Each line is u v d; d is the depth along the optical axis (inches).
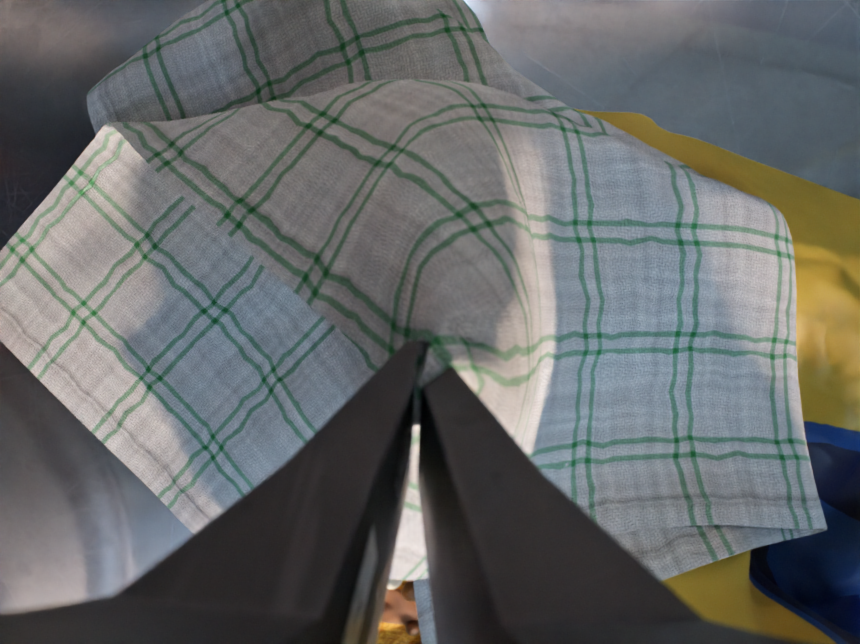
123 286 7.79
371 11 6.84
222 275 7.85
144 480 7.89
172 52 7.40
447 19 7.06
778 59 8.51
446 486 2.56
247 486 7.53
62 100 7.74
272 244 5.87
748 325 7.05
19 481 7.80
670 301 7.00
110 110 7.55
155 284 7.81
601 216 6.89
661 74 8.37
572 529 2.14
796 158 8.56
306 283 5.48
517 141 6.36
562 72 8.26
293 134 6.39
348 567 2.03
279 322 7.69
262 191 6.18
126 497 7.93
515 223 5.20
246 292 7.82
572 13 8.25
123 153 7.66
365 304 4.91
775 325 7.06
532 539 2.08
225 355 7.84
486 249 4.60
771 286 6.96
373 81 6.68
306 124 6.40
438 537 2.82
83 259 7.77
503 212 5.13
